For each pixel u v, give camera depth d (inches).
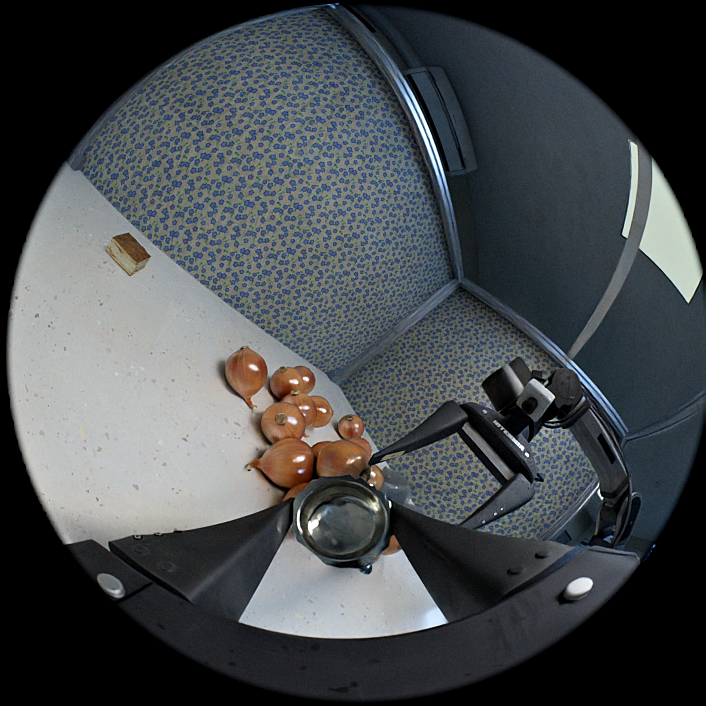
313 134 13.70
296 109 10.82
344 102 11.69
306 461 10.73
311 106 11.07
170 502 4.76
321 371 37.92
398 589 9.21
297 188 17.45
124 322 7.22
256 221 17.86
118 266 7.67
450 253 33.45
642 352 21.15
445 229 29.33
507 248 55.35
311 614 4.47
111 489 2.70
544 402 6.76
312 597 5.53
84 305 4.36
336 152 16.13
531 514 17.53
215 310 18.58
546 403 6.67
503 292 73.80
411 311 39.37
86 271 4.58
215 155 10.94
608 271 24.51
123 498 2.96
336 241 23.85
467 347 33.36
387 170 19.75
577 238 28.58
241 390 13.23
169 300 12.36
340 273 27.20
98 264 5.68
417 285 35.55
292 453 10.58
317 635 3.30
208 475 7.48
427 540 2.33
